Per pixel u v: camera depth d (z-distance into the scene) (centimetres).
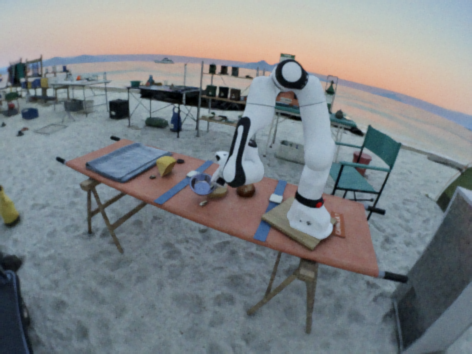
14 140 275.5
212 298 115.2
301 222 94.5
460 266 62.9
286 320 105.5
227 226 93.3
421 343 68.7
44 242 124.2
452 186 218.1
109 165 126.4
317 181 87.7
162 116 466.5
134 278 118.6
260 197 118.7
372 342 88.9
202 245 152.5
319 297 119.8
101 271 117.5
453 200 82.8
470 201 68.2
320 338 94.9
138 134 347.1
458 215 75.8
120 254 132.7
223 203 109.9
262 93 77.6
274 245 86.5
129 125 380.2
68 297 95.1
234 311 109.0
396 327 94.7
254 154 87.0
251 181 85.2
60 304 89.4
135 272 122.7
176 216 177.7
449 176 360.2
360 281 130.7
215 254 146.4
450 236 78.2
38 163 221.4
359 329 97.9
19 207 147.3
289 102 291.8
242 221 98.5
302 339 95.0
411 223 196.5
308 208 91.7
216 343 91.2
